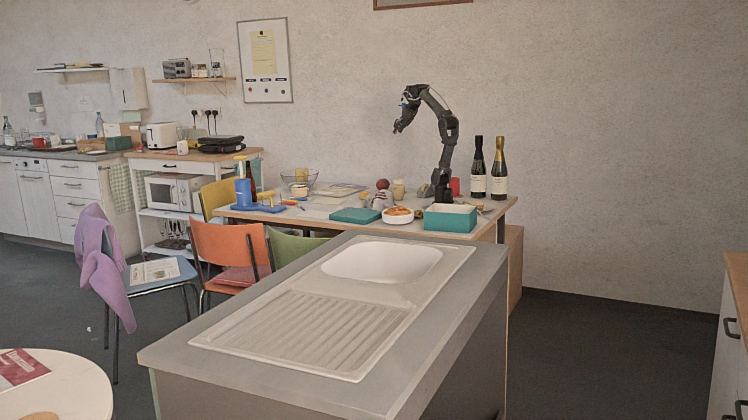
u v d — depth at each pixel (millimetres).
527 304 3384
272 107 4043
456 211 2498
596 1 2928
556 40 3063
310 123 3927
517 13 3121
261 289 1548
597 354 2787
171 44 4338
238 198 2877
